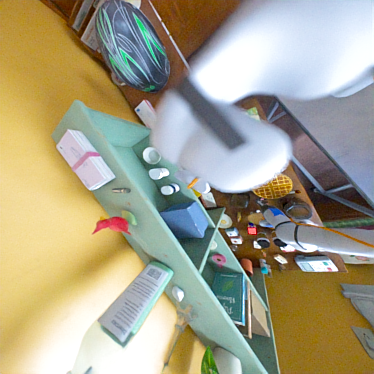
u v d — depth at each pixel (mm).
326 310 706
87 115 276
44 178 323
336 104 482
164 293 435
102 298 308
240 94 91
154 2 781
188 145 76
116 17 403
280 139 71
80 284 289
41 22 543
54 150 368
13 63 385
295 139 1127
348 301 711
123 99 781
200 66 57
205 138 71
